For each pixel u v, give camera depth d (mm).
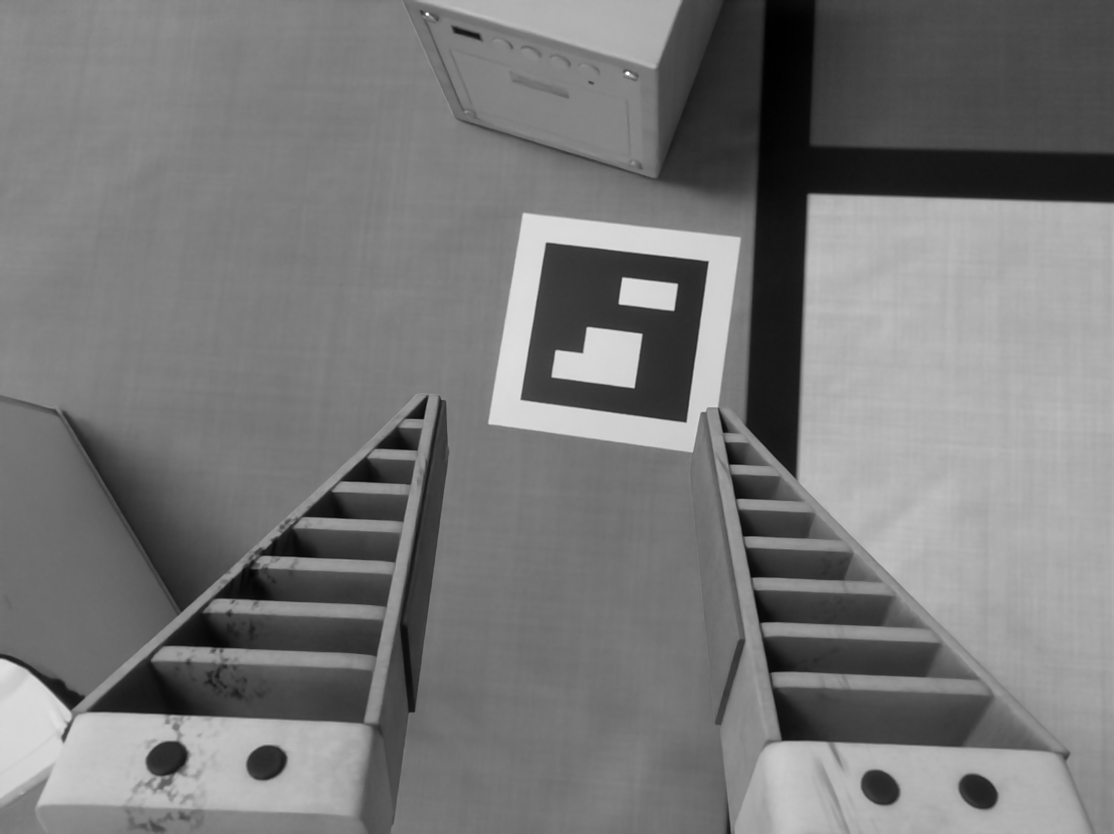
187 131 392
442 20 305
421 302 370
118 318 382
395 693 136
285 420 369
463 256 371
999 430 341
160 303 381
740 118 368
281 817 116
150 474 371
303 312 375
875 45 367
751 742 132
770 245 360
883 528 340
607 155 362
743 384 353
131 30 401
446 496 358
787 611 149
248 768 118
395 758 139
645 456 352
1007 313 347
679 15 289
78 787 116
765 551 153
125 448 374
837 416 347
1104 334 342
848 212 358
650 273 362
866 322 351
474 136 378
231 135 389
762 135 366
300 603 139
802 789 120
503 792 340
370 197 379
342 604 139
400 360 368
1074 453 337
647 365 357
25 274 389
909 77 364
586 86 314
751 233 361
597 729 340
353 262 376
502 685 345
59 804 115
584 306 363
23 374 383
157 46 399
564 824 336
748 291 358
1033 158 354
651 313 360
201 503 367
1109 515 333
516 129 369
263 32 395
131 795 115
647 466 352
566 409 358
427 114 382
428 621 351
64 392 380
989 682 133
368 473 167
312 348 372
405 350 368
